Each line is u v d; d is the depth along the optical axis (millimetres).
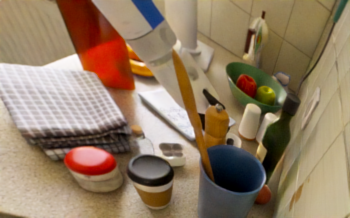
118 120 382
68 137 355
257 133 634
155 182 321
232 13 804
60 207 335
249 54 814
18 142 360
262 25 742
